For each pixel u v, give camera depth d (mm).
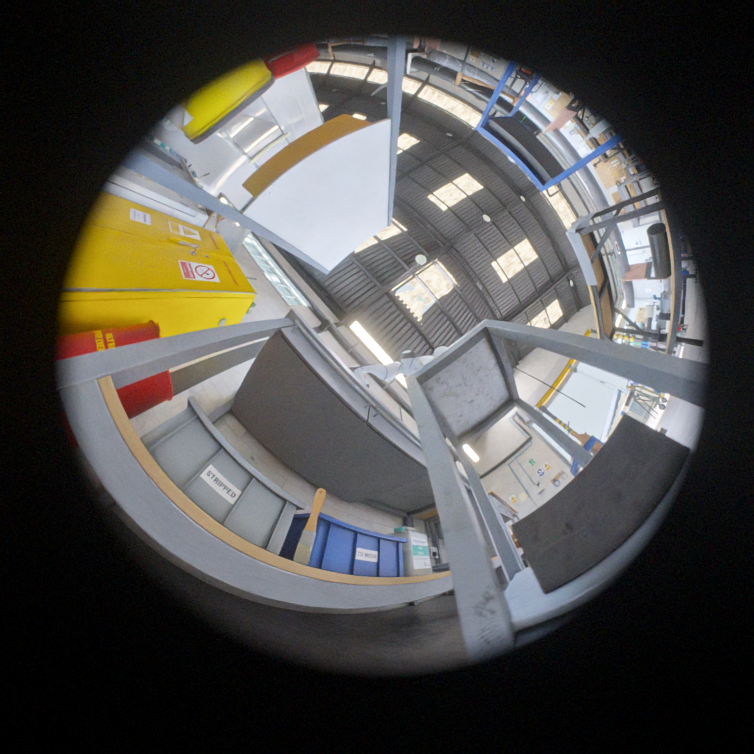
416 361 1170
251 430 646
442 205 5135
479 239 5381
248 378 570
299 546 124
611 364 84
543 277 5047
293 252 765
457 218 5287
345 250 1258
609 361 87
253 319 1343
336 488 730
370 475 683
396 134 256
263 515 176
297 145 231
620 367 68
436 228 5699
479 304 6431
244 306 807
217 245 601
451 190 4592
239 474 211
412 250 5476
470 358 581
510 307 6404
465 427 657
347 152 297
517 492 2733
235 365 866
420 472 676
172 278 243
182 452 122
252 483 221
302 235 696
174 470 86
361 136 233
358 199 681
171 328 323
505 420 5561
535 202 3198
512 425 5062
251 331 374
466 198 4585
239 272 748
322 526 253
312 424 610
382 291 4490
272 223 456
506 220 4482
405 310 4962
